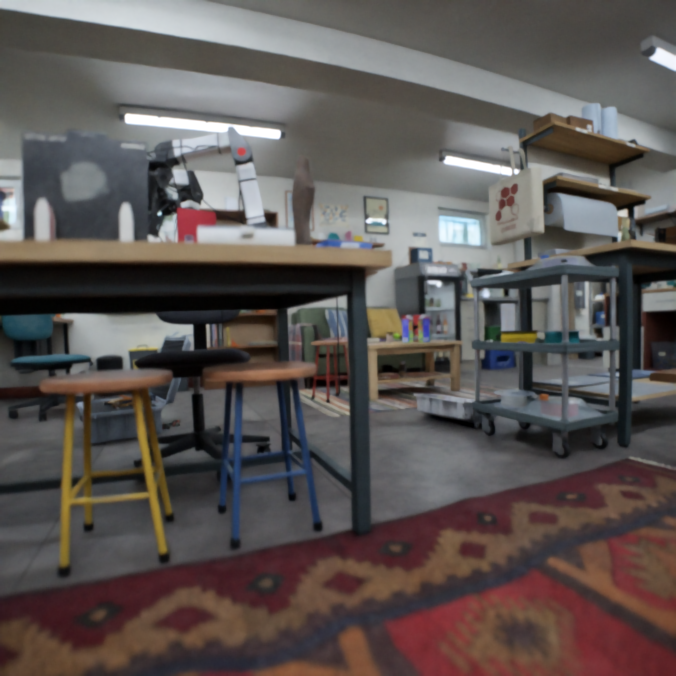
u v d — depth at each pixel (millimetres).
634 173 4026
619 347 1624
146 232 946
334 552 974
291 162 4087
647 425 2000
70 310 1456
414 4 2001
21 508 1241
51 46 1895
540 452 1683
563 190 2078
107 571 902
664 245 1647
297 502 1298
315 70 2242
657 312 3592
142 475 1213
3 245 712
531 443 1820
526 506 1171
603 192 2099
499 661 609
